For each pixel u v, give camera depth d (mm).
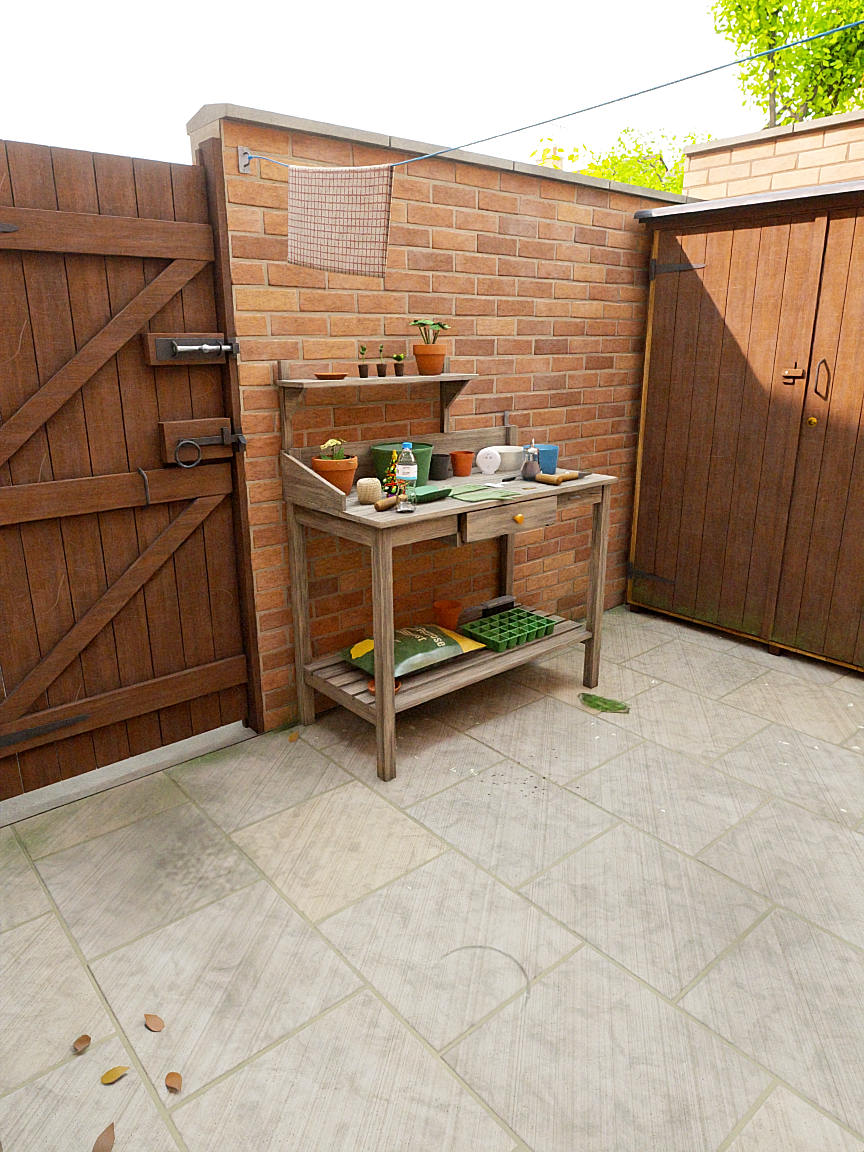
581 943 1760
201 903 1894
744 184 3702
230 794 2351
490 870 2006
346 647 2880
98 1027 1548
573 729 2730
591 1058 1473
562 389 3342
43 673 2205
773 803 2281
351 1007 1593
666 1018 1559
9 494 2041
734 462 3297
